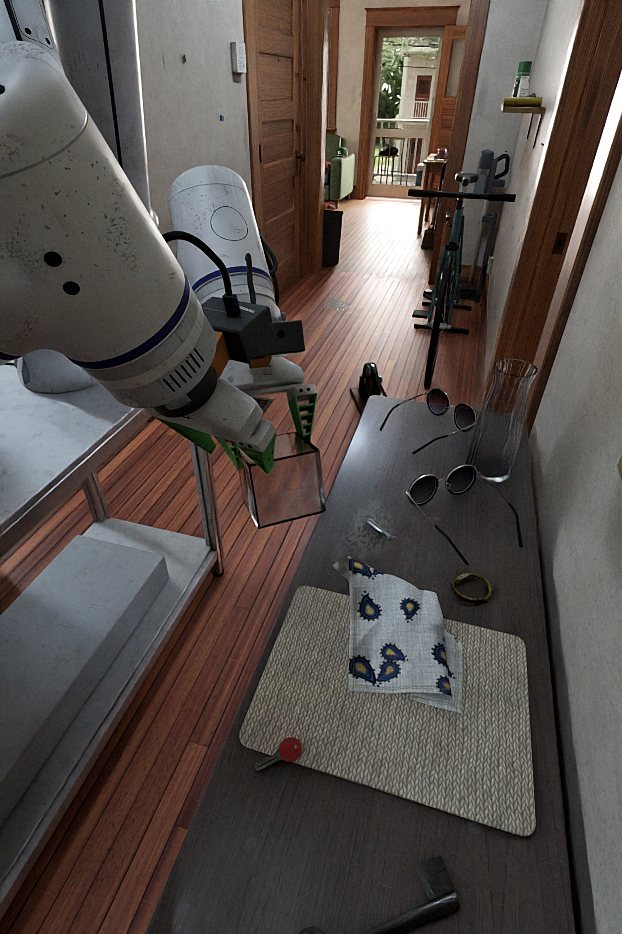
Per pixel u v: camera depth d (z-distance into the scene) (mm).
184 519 1981
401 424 1046
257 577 1750
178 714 1365
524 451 972
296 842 463
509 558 748
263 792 496
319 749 524
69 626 1288
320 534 784
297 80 3660
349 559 717
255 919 420
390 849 460
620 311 661
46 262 261
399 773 506
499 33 3398
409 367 3096
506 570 729
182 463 2276
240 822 475
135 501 2064
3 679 1172
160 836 1143
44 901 1051
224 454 2336
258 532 1927
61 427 994
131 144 885
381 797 493
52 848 1123
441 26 6457
